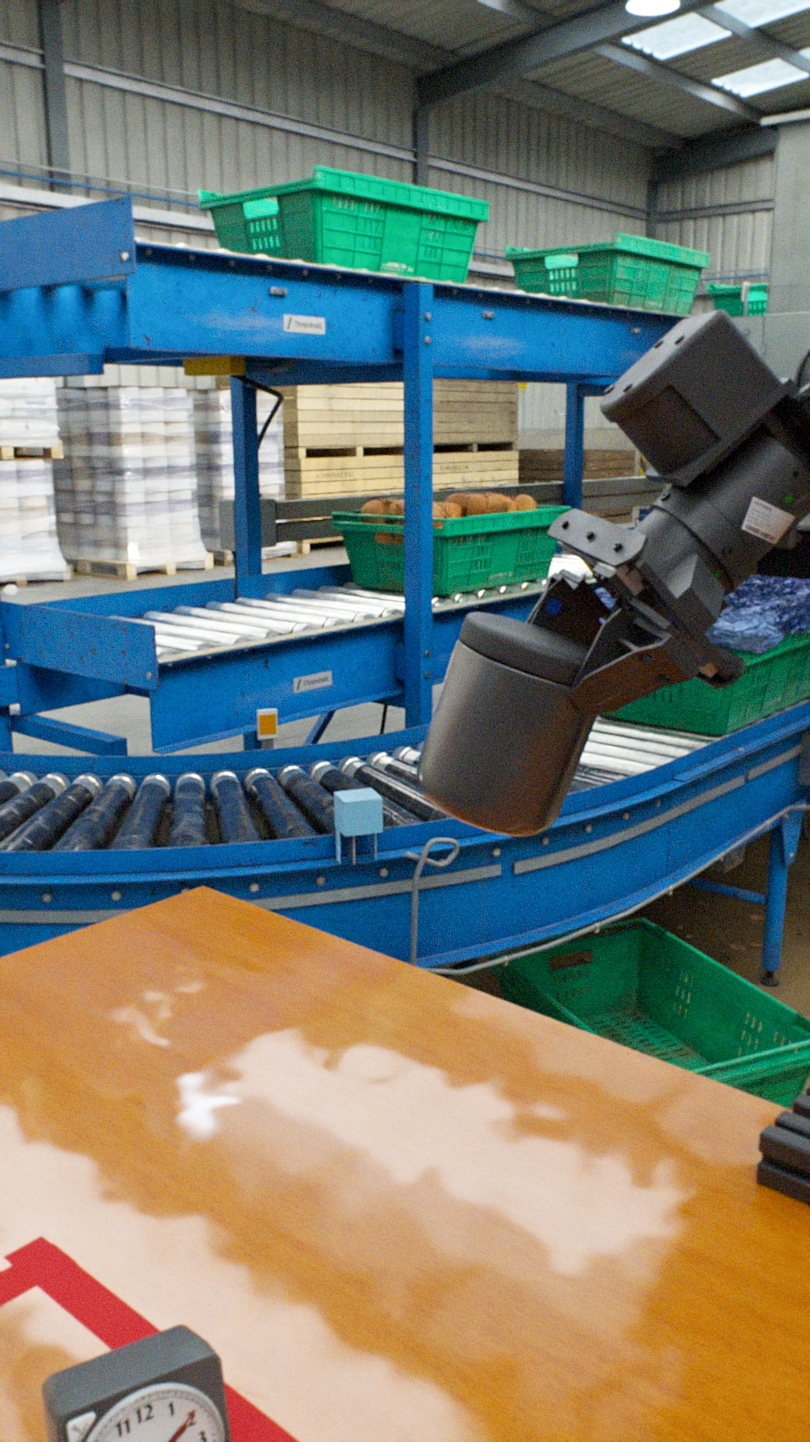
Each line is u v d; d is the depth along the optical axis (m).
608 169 18.540
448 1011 1.101
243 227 2.739
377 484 13.038
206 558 10.955
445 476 14.451
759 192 18.600
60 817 2.094
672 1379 0.676
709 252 19.286
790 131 3.132
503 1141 0.901
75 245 2.232
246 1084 0.980
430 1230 0.801
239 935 1.267
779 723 2.645
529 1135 0.908
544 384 18.113
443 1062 1.013
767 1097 2.169
